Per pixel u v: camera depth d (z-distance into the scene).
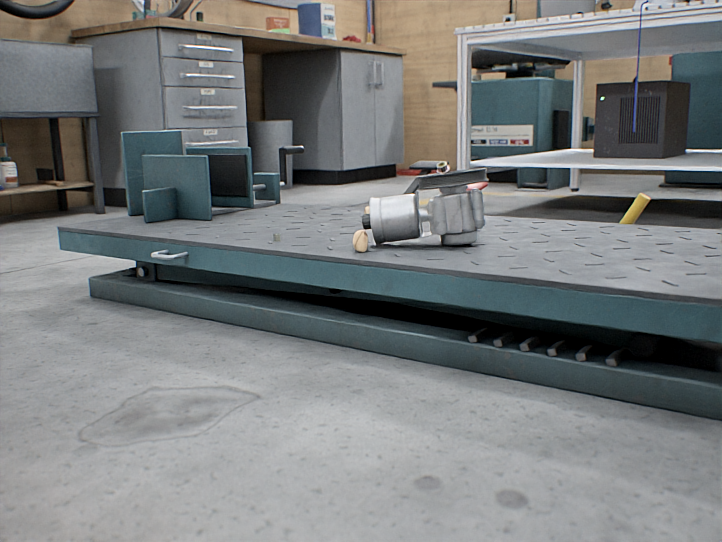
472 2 5.338
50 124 3.495
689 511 0.752
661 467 0.846
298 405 1.057
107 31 3.453
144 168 1.848
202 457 0.900
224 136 3.676
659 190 3.867
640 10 2.323
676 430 0.944
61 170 3.543
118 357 1.296
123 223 1.741
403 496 0.795
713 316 0.915
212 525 0.747
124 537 0.729
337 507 0.776
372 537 0.719
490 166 3.063
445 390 1.102
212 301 1.508
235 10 4.560
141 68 3.386
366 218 1.336
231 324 1.491
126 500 0.801
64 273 2.053
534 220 1.625
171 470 0.868
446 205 1.274
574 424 0.970
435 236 1.438
